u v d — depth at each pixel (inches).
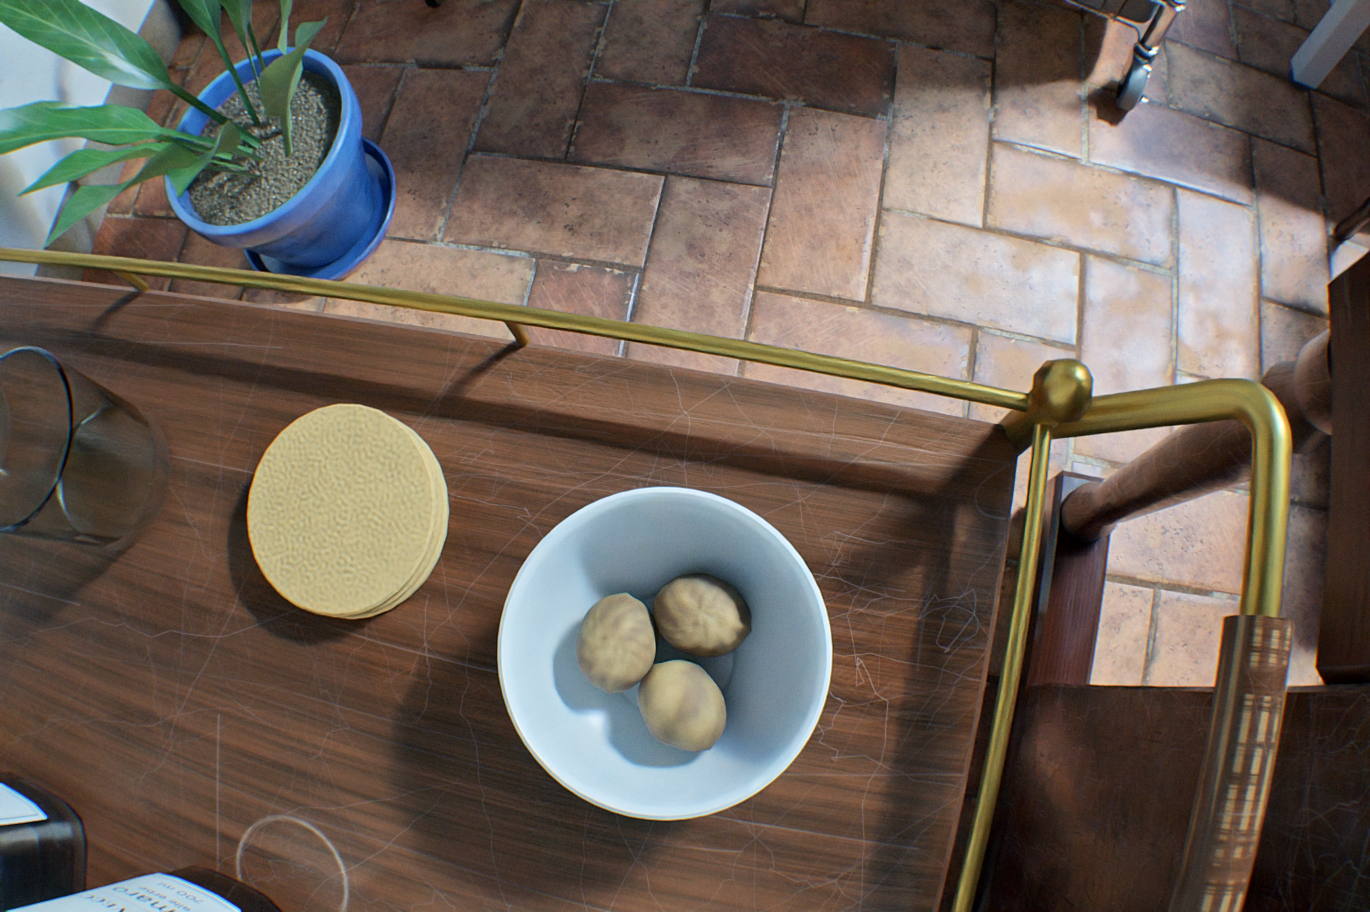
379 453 15.69
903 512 15.64
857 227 46.03
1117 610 41.54
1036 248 45.40
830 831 14.62
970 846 13.09
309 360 16.75
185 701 15.53
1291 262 44.66
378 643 15.61
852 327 44.98
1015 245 45.48
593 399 16.30
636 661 14.06
